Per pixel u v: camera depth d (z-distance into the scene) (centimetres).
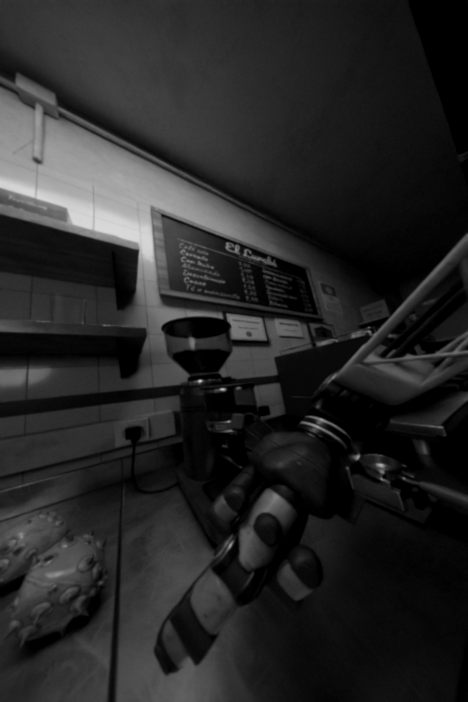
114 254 47.2
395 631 17.0
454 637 16.3
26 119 64.4
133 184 80.2
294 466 15.5
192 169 100.0
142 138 85.7
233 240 99.0
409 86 78.2
